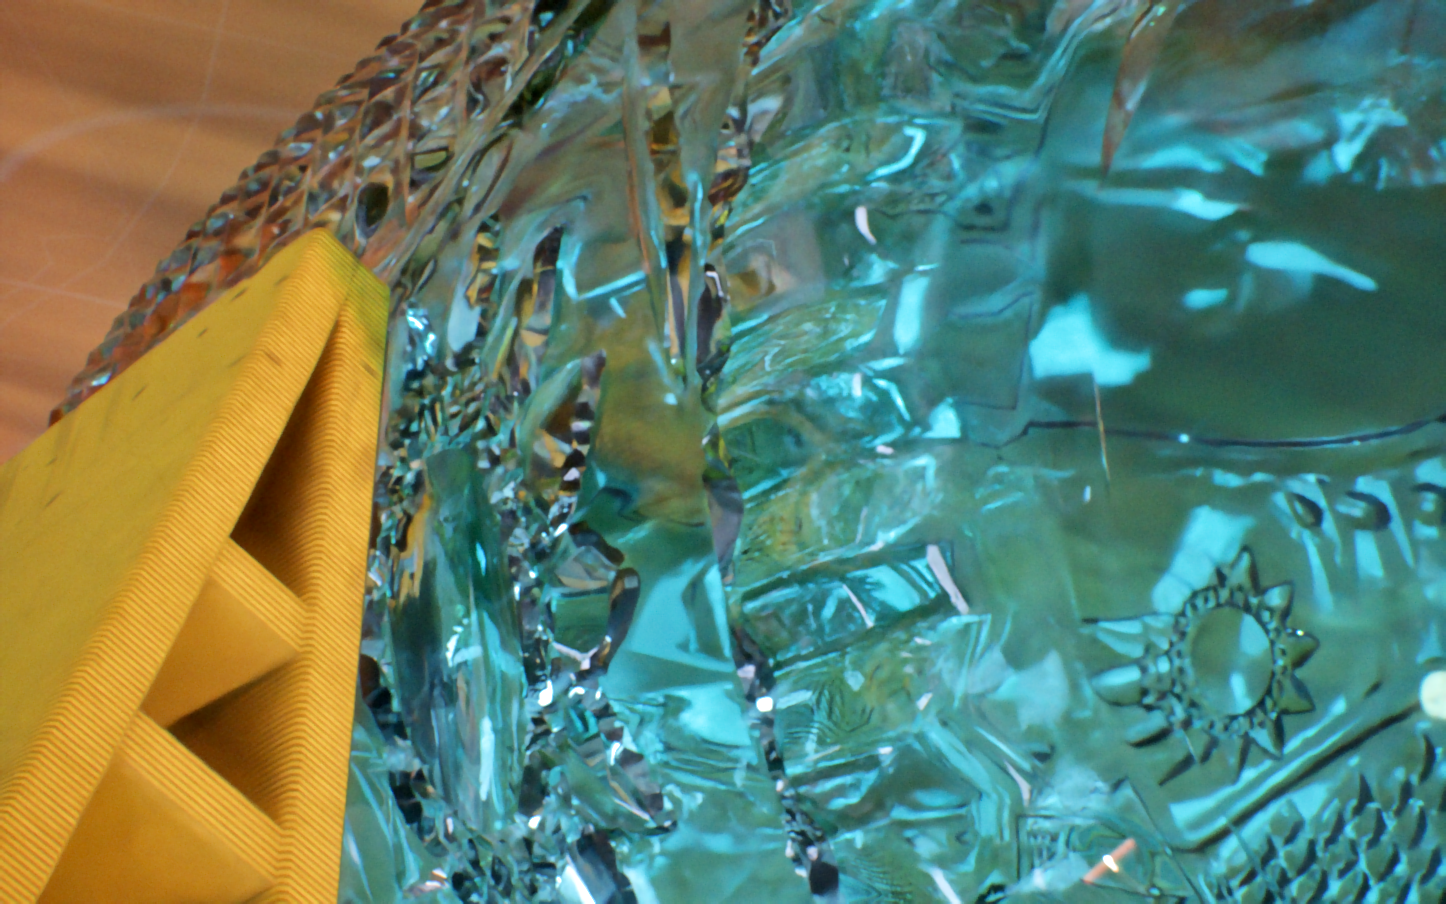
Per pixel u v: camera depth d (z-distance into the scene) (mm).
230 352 151
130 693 127
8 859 116
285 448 151
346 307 157
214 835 127
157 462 144
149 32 267
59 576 139
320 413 151
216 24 263
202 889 128
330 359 154
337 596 142
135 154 278
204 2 262
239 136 271
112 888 128
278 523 147
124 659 128
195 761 128
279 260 159
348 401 152
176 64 268
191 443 142
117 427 155
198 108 271
